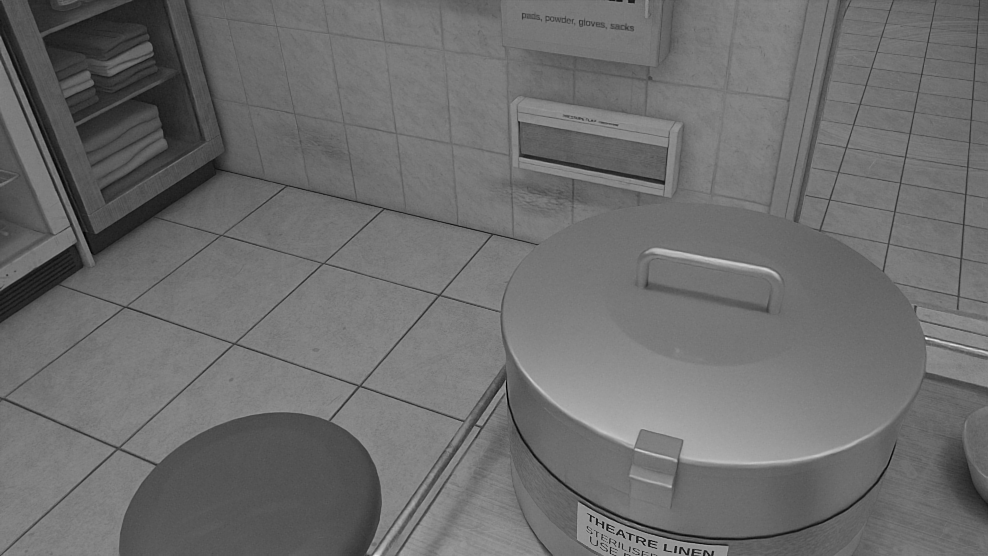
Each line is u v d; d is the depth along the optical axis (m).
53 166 2.395
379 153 2.685
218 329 2.322
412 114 2.532
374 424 1.999
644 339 0.587
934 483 0.709
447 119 2.482
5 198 2.501
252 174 3.028
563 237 0.712
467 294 2.405
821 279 0.639
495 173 2.516
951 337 2.165
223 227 2.762
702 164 2.184
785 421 0.526
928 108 3.260
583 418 0.540
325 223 2.756
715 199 2.226
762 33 1.925
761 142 2.076
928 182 2.804
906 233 2.563
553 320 0.617
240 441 1.160
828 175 2.871
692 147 2.170
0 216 2.578
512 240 2.625
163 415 2.055
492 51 2.279
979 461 0.723
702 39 1.996
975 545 0.659
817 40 1.867
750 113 2.047
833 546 0.589
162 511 1.066
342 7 2.423
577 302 0.629
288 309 2.383
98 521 1.800
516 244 2.605
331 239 2.674
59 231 2.462
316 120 2.730
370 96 2.567
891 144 3.033
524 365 0.584
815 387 0.547
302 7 2.490
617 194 2.359
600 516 0.579
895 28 3.974
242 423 1.195
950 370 2.066
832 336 0.584
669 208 0.743
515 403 0.629
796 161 2.052
